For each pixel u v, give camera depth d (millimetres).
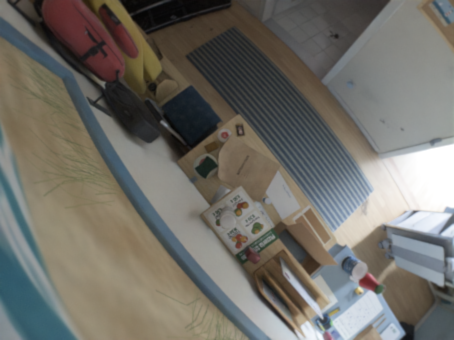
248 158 982
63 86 264
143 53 838
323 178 1796
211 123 1177
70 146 196
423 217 1402
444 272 885
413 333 1387
